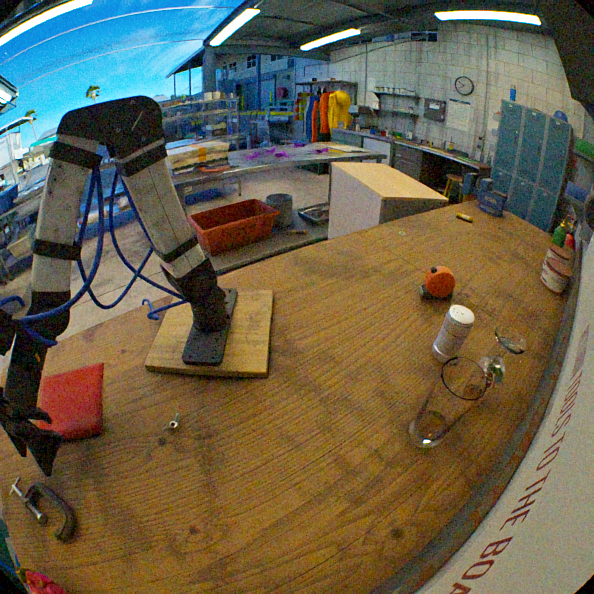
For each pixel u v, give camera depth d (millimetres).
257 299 589
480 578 82
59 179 209
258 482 316
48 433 231
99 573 153
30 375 236
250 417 397
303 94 4659
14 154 6247
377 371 467
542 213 2208
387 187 1253
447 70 2635
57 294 253
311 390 438
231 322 534
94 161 231
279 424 389
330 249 792
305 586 198
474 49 2106
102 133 211
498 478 232
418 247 823
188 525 254
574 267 777
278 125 5927
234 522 267
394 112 3742
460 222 1027
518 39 1488
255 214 2371
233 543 243
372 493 301
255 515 278
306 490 309
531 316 571
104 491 264
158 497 279
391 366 474
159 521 251
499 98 2274
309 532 261
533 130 1873
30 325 241
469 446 338
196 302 437
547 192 2057
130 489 279
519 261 801
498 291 654
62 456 286
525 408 372
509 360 466
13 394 207
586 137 843
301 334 536
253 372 446
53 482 243
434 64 2730
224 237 1985
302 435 376
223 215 2238
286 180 4461
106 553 186
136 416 377
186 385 435
